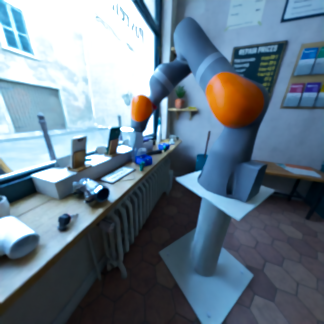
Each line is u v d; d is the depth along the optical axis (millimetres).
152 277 771
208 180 560
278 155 1487
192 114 1672
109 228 512
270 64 1253
